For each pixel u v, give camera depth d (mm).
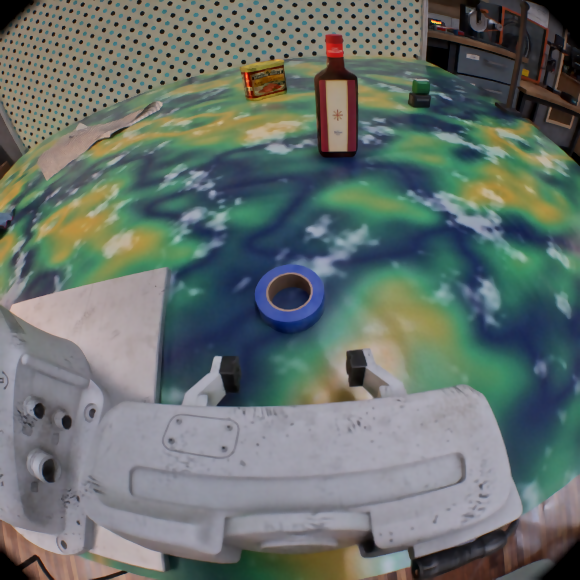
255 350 233
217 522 81
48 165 612
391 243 282
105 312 258
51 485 134
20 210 482
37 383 150
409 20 709
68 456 163
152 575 127
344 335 232
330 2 669
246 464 105
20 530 115
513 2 756
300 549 83
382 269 265
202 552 71
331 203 325
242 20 712
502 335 210
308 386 212
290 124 464
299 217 316
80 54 646
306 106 514
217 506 90
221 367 168
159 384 219
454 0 888
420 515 77
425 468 96
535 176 342
